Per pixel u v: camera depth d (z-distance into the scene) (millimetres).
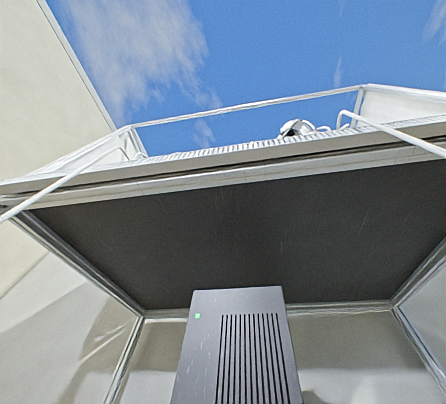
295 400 279
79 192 474
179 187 457
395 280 802
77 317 1206
